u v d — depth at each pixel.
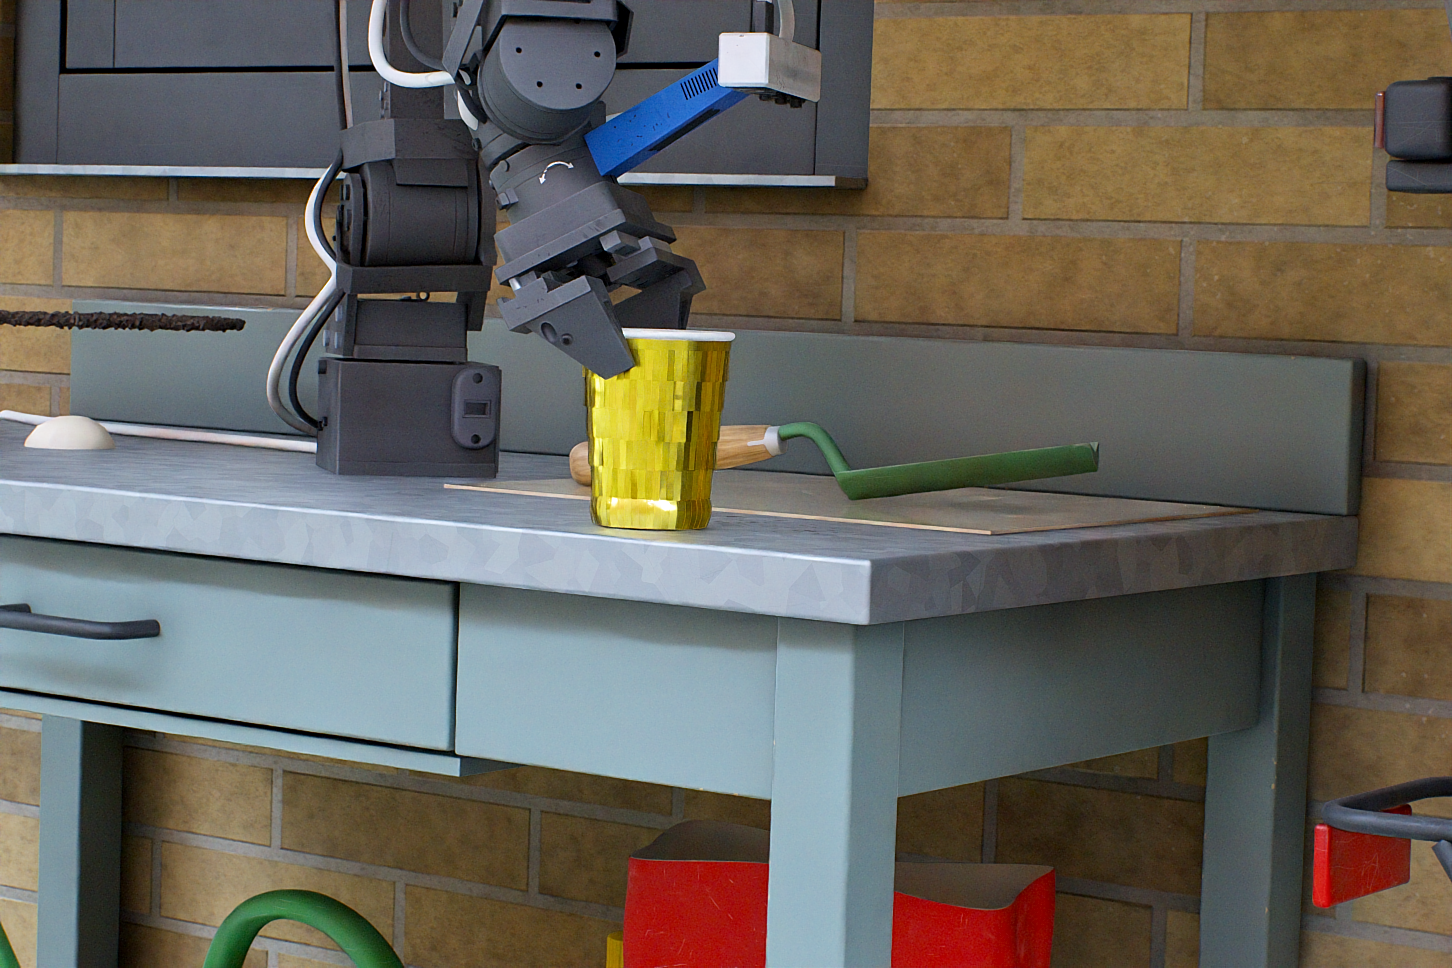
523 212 1.634
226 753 2.452
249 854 2.441
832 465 1.836
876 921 1.556
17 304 2.565
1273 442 1.925
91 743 2.460
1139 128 1.996
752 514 1.754
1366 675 1.922
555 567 1.602
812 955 1.544
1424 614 1.900
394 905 2.361
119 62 2.518
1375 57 1.906
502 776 2.299
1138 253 1.999
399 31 1.966
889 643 1.549
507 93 1.583
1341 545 1.899
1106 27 2.007
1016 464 1.773
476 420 1.961
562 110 1.577
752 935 1.863
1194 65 1.974
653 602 1.572
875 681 1.542
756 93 1.601
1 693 1.875
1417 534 1.901
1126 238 2.004
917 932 1.808
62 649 1.835
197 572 1.773
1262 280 1.952
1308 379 1.911
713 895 1.876
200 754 2.467
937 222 2.081
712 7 2.198
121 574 1.806
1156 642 1.787
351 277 1.926
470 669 1.668
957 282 2.074
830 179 2.084
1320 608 1.937
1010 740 1.668
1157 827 2.004
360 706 1.709
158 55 2.494
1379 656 1.917
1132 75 1.998
